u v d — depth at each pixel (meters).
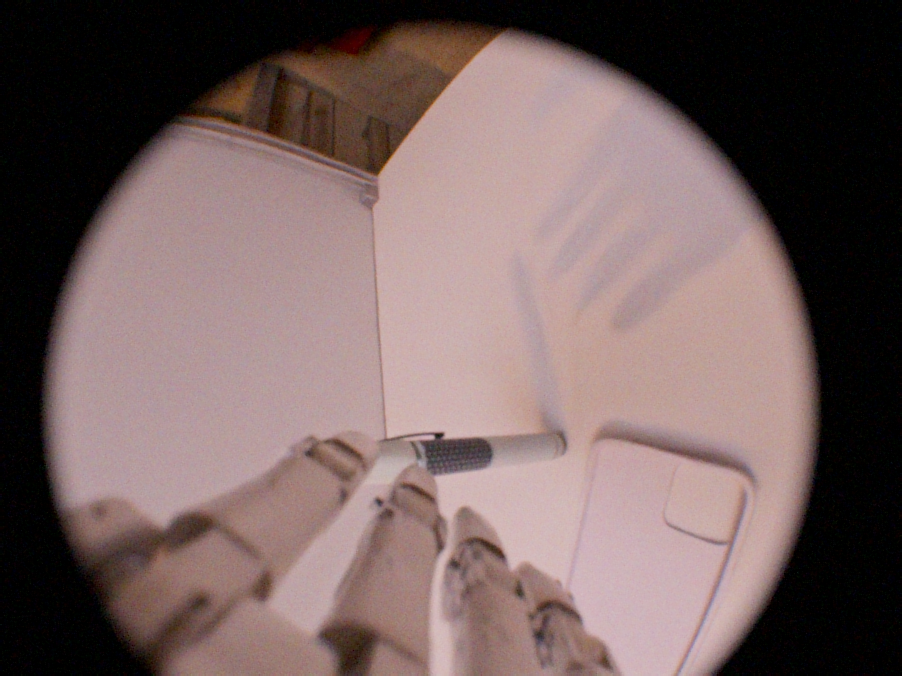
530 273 0.220
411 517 0.062
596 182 0.180
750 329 0.125
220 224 0.300
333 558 0.319
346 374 0.357
